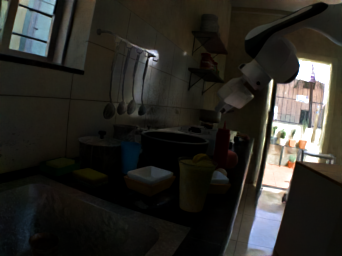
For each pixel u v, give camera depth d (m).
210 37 1.930
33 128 0.639
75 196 0.514
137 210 0.508
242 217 2.368
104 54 0.907
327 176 1.281
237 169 1.008
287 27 0.503
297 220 1.528
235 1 3.336
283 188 3.509
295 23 0.483
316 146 5.008
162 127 1.604
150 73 1.316
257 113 3.508
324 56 3.104
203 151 0.791
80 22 0.813
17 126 0.581
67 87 0.751
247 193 3.146
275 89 2.551
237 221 2.264
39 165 0.679
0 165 0.537
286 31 0.511
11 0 0.578
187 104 2.055
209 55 1.901
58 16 0.812
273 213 2.525
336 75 3.059
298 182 1.619
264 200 2.927
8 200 0.457
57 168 0.615
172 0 1.440
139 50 1.159
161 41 1.377
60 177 0.619
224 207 0.586
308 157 5.079
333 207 1.165
